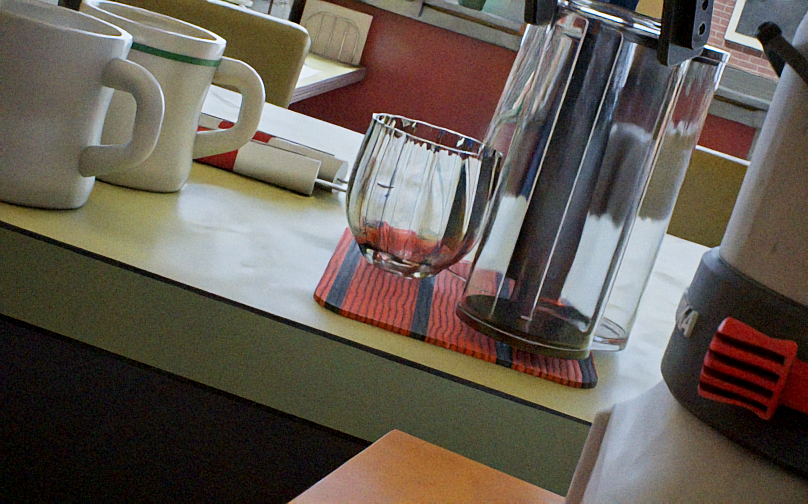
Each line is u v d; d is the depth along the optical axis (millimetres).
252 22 1876
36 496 803
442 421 746
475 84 3959
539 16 794
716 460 387
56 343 788
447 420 745
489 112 3965
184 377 776
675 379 413
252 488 785
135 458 791
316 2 3867
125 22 893
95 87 805
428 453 643
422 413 747
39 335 789
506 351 803
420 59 3969
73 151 809
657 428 413
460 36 3945
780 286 399
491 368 775
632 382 835
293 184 1054
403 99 3992
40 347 789
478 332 824
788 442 378
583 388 791
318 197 1068
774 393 366
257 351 754
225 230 889
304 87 3241
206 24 1843
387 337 772
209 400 781
